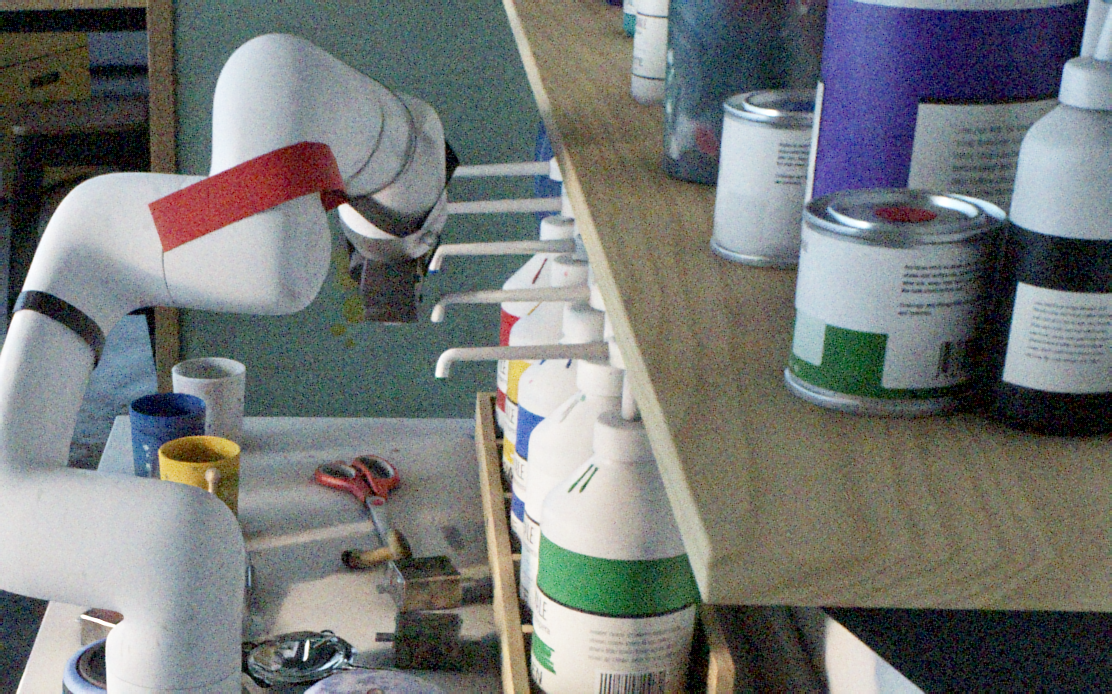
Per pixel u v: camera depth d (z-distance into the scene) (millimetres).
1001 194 825
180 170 2965
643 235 1027
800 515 690
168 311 3052
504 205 1716
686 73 1103
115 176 1244
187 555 1139
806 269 783
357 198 1414
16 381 1205
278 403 3103
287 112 1181
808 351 789
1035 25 797
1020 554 655
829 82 849
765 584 668
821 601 668
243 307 1220
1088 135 706
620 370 1470
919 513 688
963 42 800
